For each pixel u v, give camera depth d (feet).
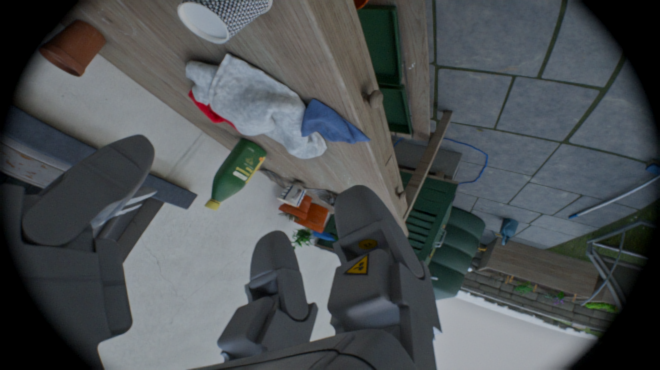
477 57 3.590
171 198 2.531
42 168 1.929
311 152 1.917
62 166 1.999
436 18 3.262
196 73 1.261
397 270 0.286
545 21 2.666
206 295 3.611
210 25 0.747
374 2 2.611
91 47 1.373
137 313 2.726
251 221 3.906
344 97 1.173
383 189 2.262
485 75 3.836
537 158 5.207
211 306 3.766
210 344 4.034
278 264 0.438
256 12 0.766
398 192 3.155
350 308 0.262
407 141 6.701
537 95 3.756
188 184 2.820
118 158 0.232
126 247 2.544
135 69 1.759
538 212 7.584
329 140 1.587
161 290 2.945
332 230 6.076
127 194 0.212
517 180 6.361
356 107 1.256
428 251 5.292
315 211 4.454
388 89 3.683
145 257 2.645
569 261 10.236
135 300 2.668
